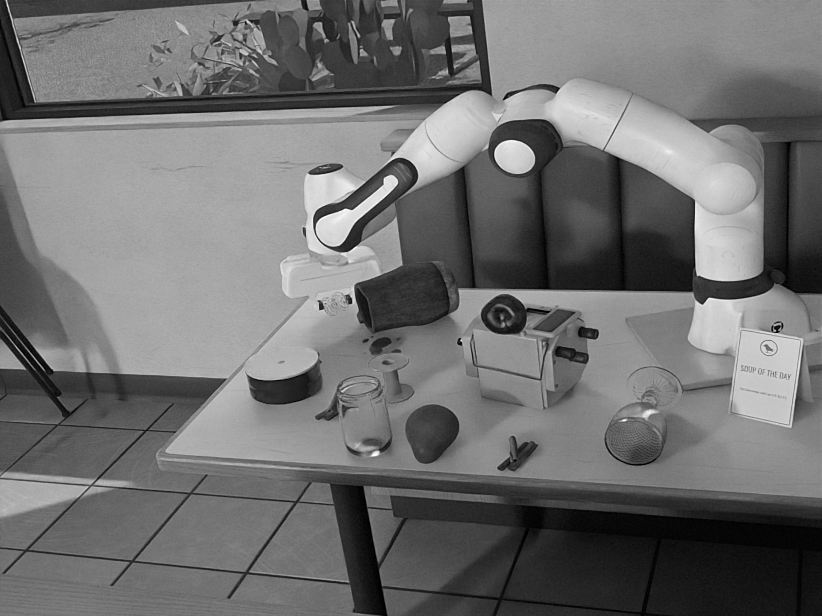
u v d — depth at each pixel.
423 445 1.792
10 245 3.582
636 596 2.555
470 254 2.971
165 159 3.268
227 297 3.430
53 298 3.632
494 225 2.898
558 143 1.903
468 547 2.792
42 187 3.441
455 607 2.593
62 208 3.456
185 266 3.422
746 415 1.817
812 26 2.597
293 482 3.156
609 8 2.710
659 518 2.707
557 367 1.875
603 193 2.780
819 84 2.651
